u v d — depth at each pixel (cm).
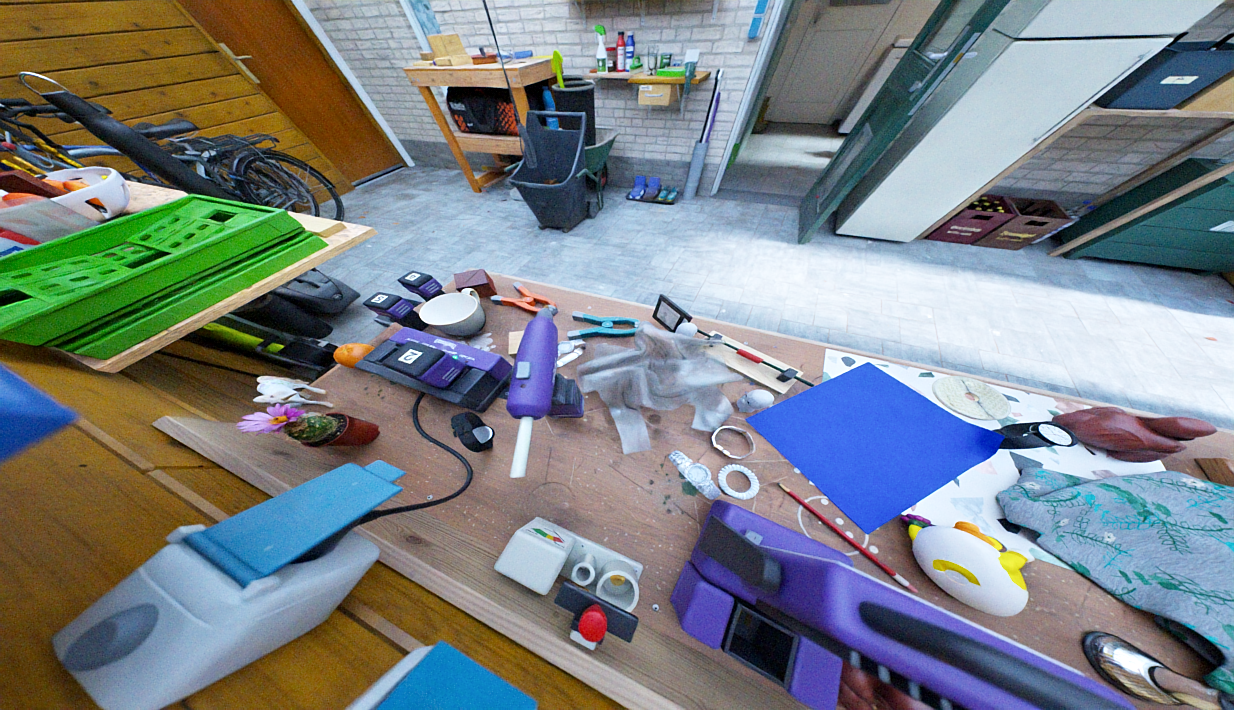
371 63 251.7
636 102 211.3
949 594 26.4
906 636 10.3
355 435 35.1
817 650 20.7
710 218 235.5
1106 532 27.7
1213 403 120.5
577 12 178.4
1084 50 109.5
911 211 177.8
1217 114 119.3
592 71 196.3
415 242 234.3
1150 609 24.2
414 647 17.2
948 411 37.1
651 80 177.0
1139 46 105.1
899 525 29.9
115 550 16.1
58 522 16.5
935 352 143.1
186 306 46.7
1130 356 136.4
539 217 224.0
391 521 27.7
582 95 181.4
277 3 219.1
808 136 345.1
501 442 37.6
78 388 35.3
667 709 17.7
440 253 222.0
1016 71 118.8
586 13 177.4
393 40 228.8
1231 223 143.7
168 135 161.9
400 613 19.1
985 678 8.6
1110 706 7.8
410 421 40.1
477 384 35.4
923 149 150.1
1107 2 99.8
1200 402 121.0
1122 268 174.6
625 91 207.4
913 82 130.5
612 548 29.8
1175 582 25.0
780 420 37.5
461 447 37.4
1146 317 150.4
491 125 220.3
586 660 19.1
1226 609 23.0
